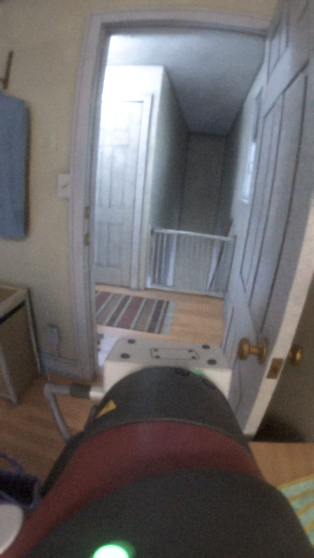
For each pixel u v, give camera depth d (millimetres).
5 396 1313
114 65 2184
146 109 2328
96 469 62
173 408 95
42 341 1575
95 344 1613
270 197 725
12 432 1141
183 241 6908
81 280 1363
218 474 56
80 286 1376
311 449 493
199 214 6615
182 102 3461
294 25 457
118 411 97
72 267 1336
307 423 665
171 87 2792
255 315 726
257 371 584
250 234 1010
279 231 586
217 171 6186
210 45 1662
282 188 590
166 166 3411
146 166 2558
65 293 1426
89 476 59
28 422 1230
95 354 1629
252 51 1651
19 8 833
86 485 55
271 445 510
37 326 1536
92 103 1058
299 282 443
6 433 1123
